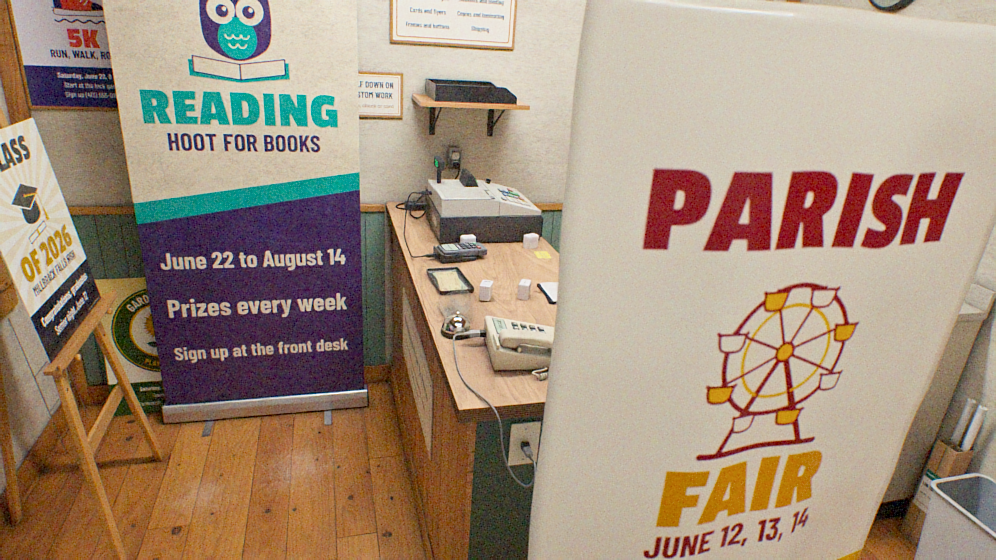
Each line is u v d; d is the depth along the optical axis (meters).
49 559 1.982
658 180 0.634
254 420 2.741
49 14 2.180
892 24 0.631
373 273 2.875
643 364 0.721
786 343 0.748
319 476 2.437
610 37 0.564
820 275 0.721
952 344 2.119
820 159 0.652
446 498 1.692
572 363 0.700
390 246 2.854
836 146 0.652
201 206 2.391
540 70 2.717
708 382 0.736
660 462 0.780
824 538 0.966
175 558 2.024
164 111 2.235
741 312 0.704
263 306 2.605
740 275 0.685
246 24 2.198
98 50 2.260
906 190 0.710
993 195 0.767
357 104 2.398
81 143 2.371
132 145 2.250
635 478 0.787
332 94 2.361
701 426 0.760
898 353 0.834
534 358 1.468
